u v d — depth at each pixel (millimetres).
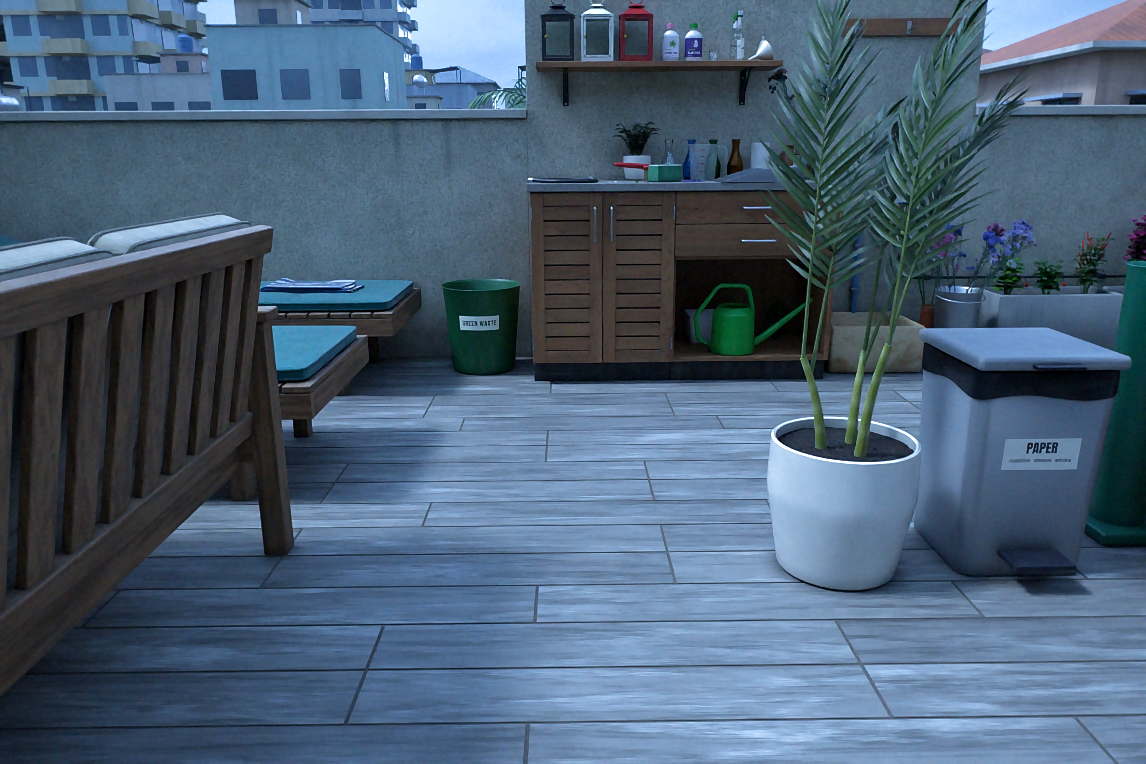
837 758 1269
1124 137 3622
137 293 1196
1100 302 3530
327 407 3078
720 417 2930
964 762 1259
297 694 1429
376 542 1993
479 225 3690
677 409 3026
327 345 2408
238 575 1839
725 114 3579
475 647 1562
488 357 3490
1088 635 1589
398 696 1422
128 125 3565
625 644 1569
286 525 1926
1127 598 1721
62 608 1216
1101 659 1513
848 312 3782
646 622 1647
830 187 1800
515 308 3520
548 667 1502
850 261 3749
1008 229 3719
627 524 2083
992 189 3673
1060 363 1667
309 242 3701
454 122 3576
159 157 3601
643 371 3415
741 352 3361
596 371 3413
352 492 2293
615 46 3504
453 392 3265
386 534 2035
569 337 3316
